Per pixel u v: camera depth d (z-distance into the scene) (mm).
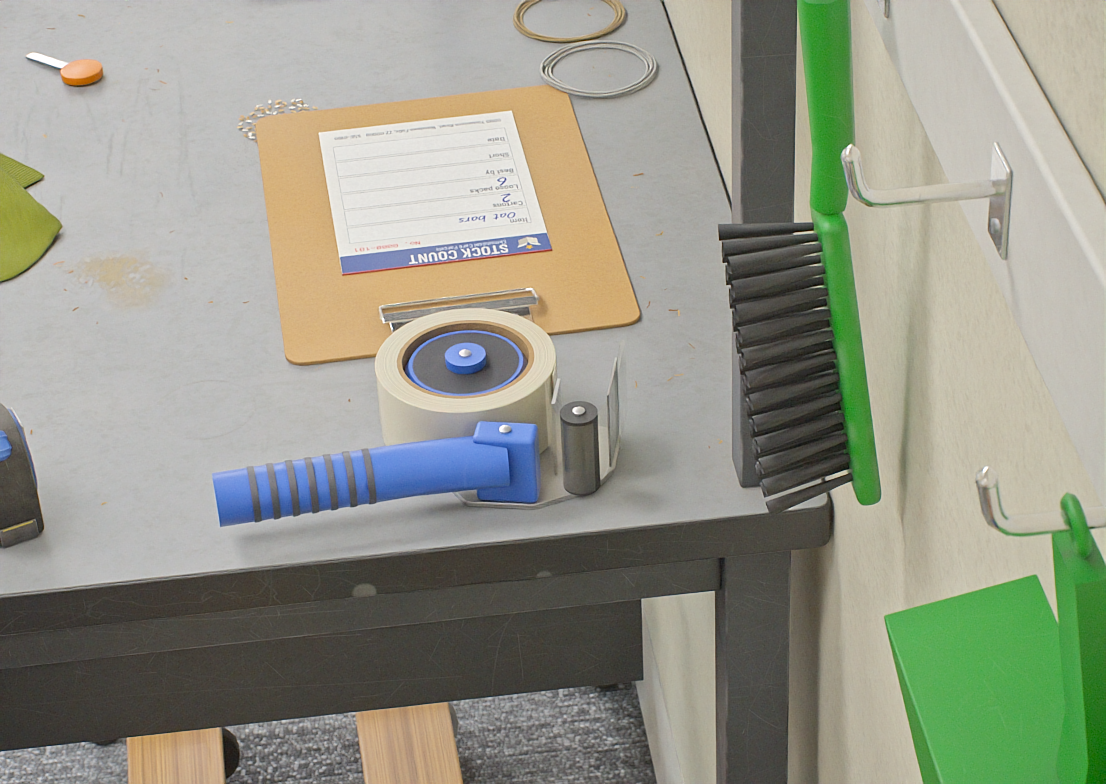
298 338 1678
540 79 1946
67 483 1569
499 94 1924
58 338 1695
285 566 1499
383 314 1679
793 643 1733
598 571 1566
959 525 1209
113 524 1535
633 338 1667
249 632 1562
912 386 1280
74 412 1627
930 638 981
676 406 1606
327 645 1666
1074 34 943
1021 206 971
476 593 1565
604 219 1778
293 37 2016
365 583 1512
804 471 1300
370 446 1586
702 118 1904
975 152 1032
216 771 2484
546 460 1560
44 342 1692
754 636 1597
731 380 1626
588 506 1529
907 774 1392
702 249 1748
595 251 1746
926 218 1211
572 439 1508
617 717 2706
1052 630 968
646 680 2693
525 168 1835
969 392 1162
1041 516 828
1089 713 861
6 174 1836
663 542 1521
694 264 1734
